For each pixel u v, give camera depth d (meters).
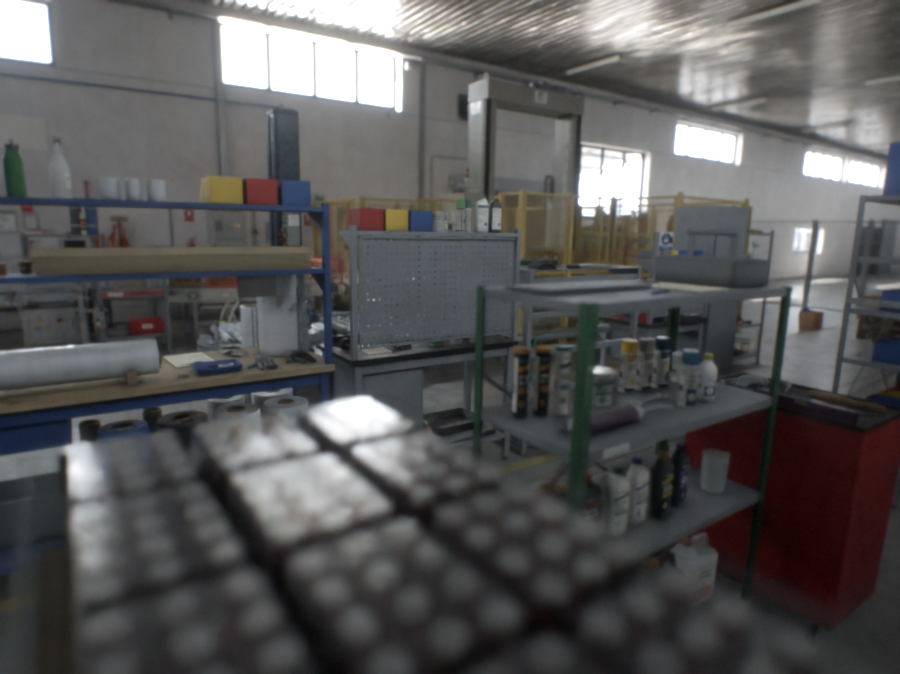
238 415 2.924
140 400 2.602
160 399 2.650
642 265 4.777
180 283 7.937
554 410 1.927
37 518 2.600
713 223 5.083
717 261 2.027
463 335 4.025
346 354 3.415
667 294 1.764
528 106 8.947
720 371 5.478
